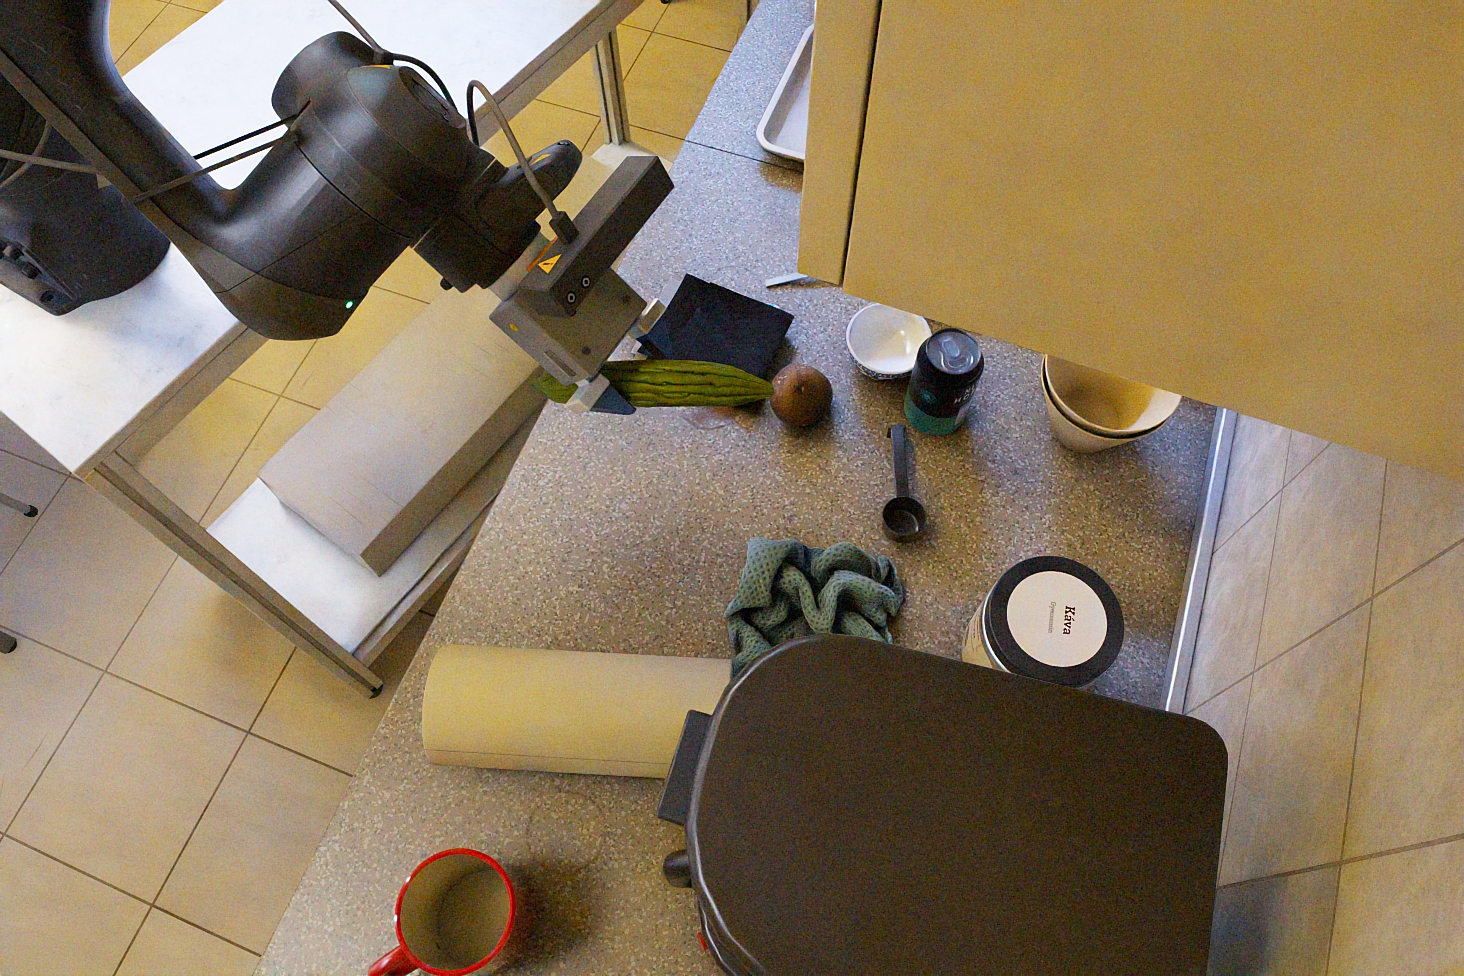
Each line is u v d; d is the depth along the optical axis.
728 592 0.884
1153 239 0.306
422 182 0.601
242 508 1.747
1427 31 0.223
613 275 0.759
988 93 0.282
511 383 1.735
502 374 1.743
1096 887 0.476
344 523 1.624
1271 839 0.587
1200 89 0.257
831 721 0.510
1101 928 0.468
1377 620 0.549
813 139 0.323
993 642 0.760
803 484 0.929
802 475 0.933
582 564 0.896
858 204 0.339
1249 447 0.870
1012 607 0.766
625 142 2.103
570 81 2.385
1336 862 0.507
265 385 2.028
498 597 0.883
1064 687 0.519
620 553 0.900
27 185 0.918
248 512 1.744
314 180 0.584
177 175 0.581
